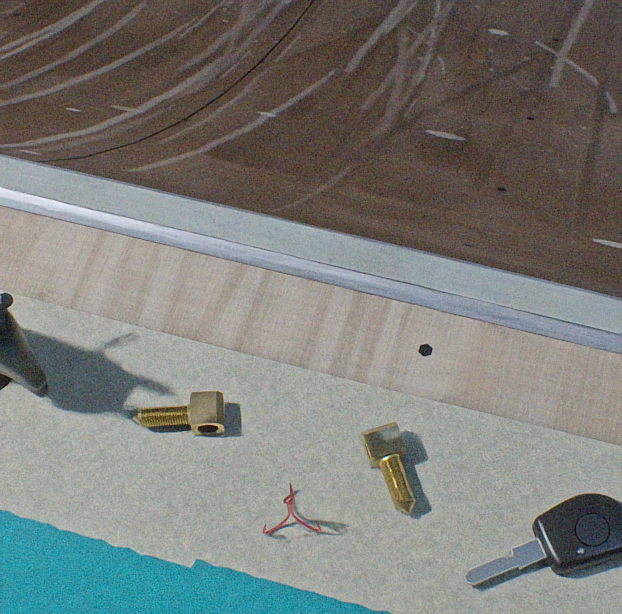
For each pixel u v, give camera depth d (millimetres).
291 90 1299
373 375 746
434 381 743
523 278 766
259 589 681
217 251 794
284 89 1299
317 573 684
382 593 677
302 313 769
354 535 694
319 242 786
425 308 767
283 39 1432
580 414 728
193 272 787
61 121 1085
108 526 702
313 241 786
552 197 1113
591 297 758
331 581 681
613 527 674
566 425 725
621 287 846
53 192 814
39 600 682
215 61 1353
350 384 740
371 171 1093
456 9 1544
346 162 1109
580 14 1558
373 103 1295
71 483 716
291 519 700
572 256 929
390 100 1310
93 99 1186
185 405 725
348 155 1136
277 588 681
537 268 852
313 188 997
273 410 734
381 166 1117
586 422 725
